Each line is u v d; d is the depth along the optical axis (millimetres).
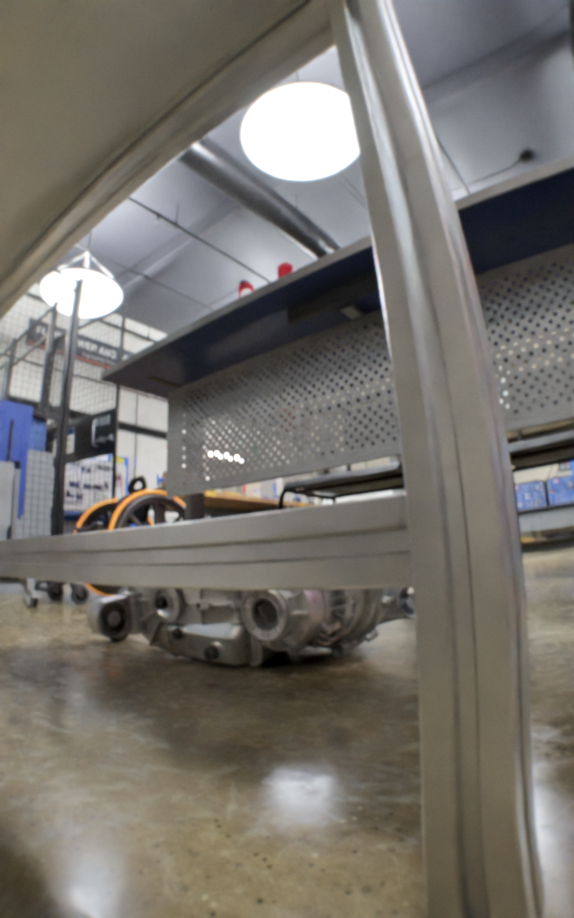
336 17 314
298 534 252
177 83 440
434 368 230
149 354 1203
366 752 402
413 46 3355
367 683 663
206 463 1182
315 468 973
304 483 1482
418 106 283
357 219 5731
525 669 195
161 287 7018
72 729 465
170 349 1184
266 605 792
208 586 286
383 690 617
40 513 3031
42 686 639
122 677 735
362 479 1460
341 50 302
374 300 1001
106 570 358
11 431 2328
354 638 885
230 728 493
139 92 446
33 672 725
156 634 941
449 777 176
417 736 429
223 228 5444
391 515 221
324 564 238
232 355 1242
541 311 732
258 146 3124
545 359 718
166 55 405
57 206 606
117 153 515
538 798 275
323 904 201
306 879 220
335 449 951
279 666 824
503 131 4213
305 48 373
